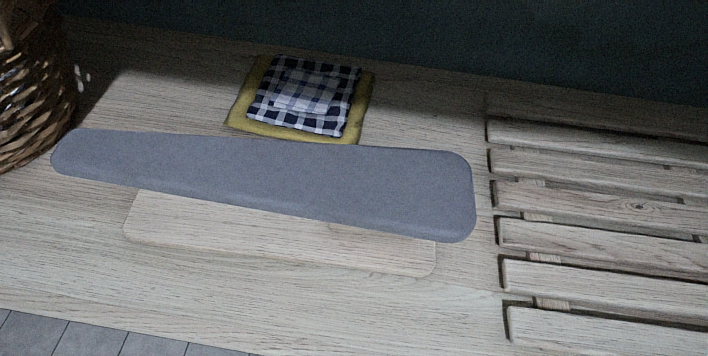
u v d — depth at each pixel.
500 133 0.649
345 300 0.510
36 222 0.547
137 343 0.673
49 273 0.509
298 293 0.511
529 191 0.588
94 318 0.481
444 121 0.693
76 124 0.646
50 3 0.526
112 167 0.455
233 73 0.732
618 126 0.675
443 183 0.467
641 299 0.504
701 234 0.573
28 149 0.572
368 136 0.664
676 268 0.535
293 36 0.839
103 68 0.721
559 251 0.537
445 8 0.742
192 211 0.551
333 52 0.856
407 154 0.488
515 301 0.521
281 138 0.652
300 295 0.510
